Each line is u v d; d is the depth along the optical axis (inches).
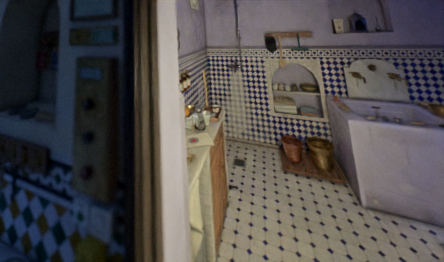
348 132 73.38
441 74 83.15
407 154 65.39
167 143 29.43
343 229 61.04
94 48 27.21
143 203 21.38
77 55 28.33
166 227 26.85
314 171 83.59
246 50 115.20
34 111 32.95
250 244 57.89
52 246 25.70
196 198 44.81
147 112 23.80
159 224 22.90
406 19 91.12
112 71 24.11
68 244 24.75
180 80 80.37
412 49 87.57
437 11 87.43
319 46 102.76
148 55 25.30
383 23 98.37
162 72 30.25
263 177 83.49
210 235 51.68
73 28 29.36
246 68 113.96
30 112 32.56
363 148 69.84
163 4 32.94
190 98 90.80
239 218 65.97
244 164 91.98
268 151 100.80
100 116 23.26
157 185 23.34
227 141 111.36
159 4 31.62
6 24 38.01
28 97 40.26
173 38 35.24
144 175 22.02
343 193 73.99
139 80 23.47
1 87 36.35
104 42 26.11
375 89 90.28
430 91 83.76
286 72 113.03
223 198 66.78
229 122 113.92
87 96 24.44
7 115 34.05
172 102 32.31
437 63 83.99
